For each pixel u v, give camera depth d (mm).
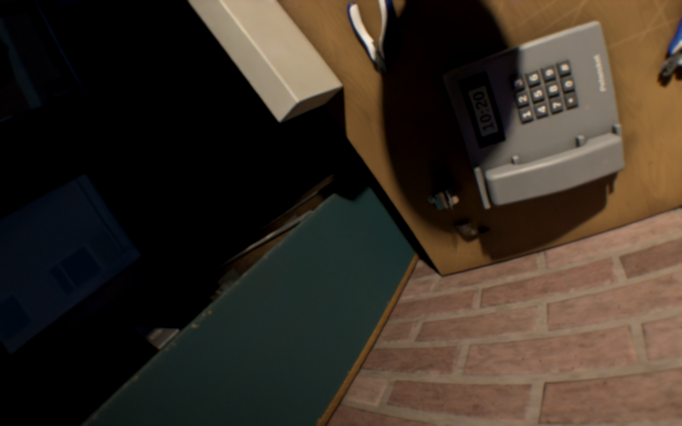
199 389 315
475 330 394
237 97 1938
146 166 1886
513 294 399
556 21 267
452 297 497
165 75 2194
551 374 257
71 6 1629
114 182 1702
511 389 276
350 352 482
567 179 287
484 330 382
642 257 274
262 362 381
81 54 1740
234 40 381
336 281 518
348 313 510
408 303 575
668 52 203
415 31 366
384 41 383
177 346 319
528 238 431
